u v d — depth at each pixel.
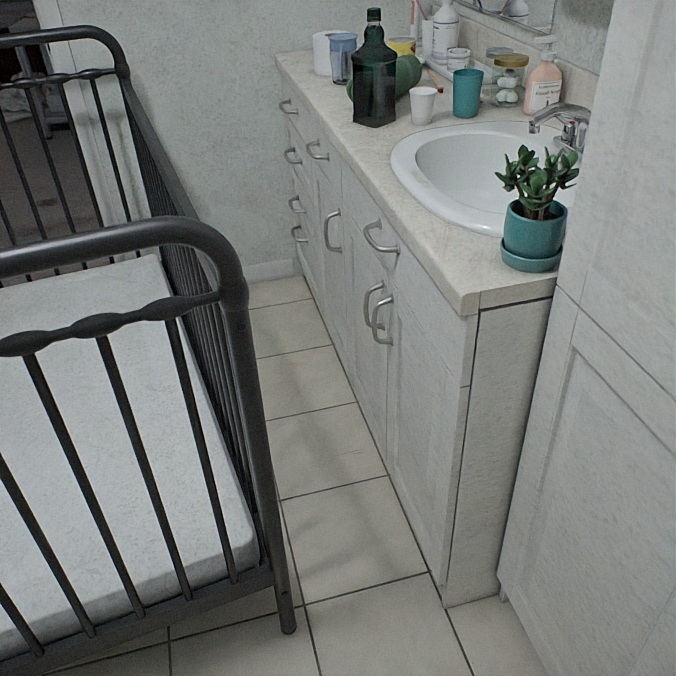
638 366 0.758
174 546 1.082
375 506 1.635
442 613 1.397
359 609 1.412
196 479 1.332
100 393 1.572
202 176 2.230
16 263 0.700
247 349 0.890
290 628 1.358
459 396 1.007
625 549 0.859
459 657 1.319
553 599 1.107
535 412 1.039
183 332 1.792
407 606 1.414
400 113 1.510
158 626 1.187
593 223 0.791
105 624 1.153
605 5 1.304
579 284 0.846
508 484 1.184
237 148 2.204
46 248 0.708
